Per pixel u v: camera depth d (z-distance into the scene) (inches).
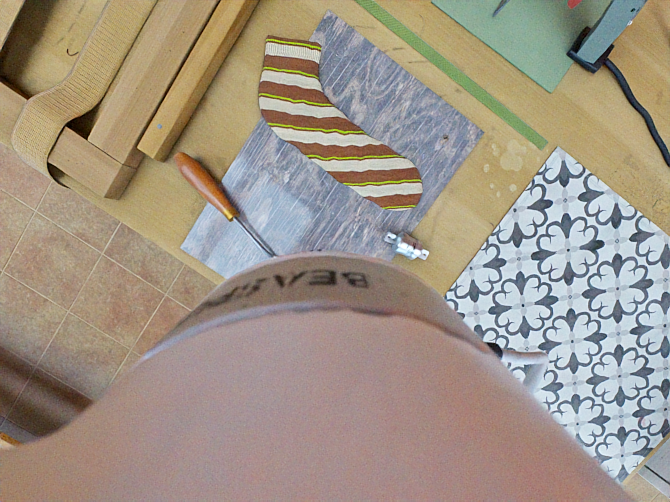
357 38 11.93
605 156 12.80
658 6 11.95
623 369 14.26
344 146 12.22
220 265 13.26
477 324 13.86
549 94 12.41
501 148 12.72
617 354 14.14
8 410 41.52
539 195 12.98
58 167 11.87
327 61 12.05
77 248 38.21
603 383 14.36
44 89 12.22
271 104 11.97
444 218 13.15
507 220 13.12
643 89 12.41
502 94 12.40
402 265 13.45
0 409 41.49
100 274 38.75
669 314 13.86
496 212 13.12
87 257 38.40
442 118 12.41
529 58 12.13
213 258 13.21
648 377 14.32
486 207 13.09
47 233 37.90
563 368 14.23
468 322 13.84
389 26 11.94
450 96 12.39
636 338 14.03
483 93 12.35
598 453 14.93
